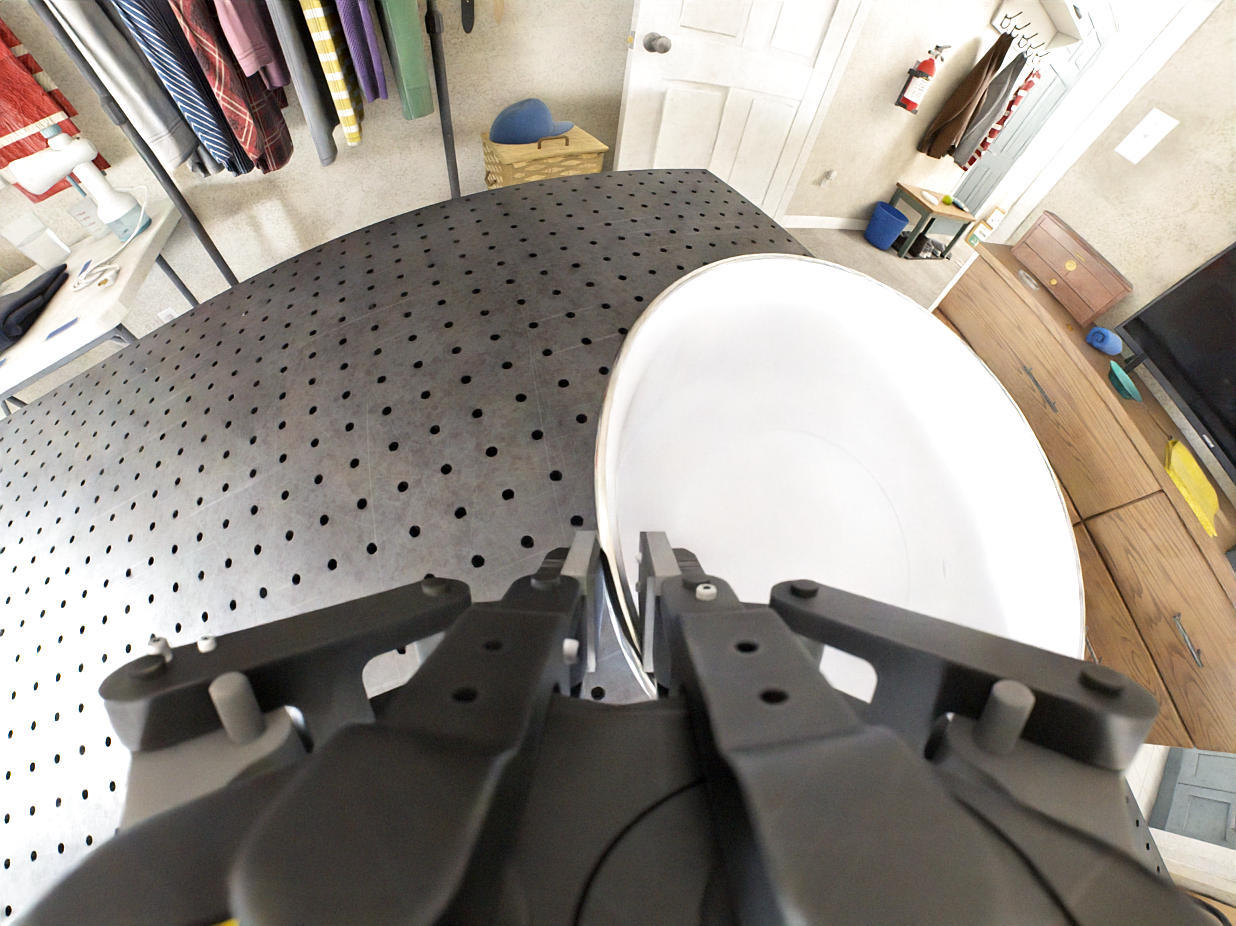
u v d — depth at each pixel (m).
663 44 0.711
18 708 0.091
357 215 1.012
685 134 1.092
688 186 0.361
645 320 0.127
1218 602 0.300
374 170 0.909
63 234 0.460
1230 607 0.282
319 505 0.182
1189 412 0.401
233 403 0.202
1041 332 0.547
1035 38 0.893
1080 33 0.751
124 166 0.461
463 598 0.062
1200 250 0.337
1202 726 0.311
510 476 0.201
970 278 0.663
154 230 0.490
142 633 0.131
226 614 0.148
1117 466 0.458
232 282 0.715
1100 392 0.455
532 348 0.237
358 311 0.243
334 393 0.212
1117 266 0.502
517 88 0.872
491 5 0.611
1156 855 0.102
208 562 0.157
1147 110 0.315
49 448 0.163
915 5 0.777
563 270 0.272
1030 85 1.094
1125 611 0.468
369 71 0.416
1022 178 2.058
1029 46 0.932
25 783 0.077
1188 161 0.297
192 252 0.744
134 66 0.228
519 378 0.226
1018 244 0.599
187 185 0.597
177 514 0.168
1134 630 0.448
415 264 0.267
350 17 0.321
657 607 0.072
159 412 0.192
